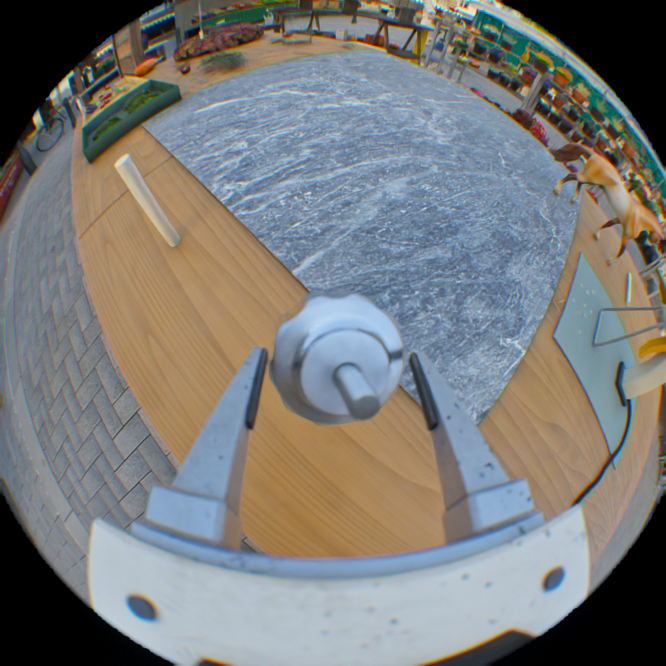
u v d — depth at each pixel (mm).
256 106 251
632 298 240
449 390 83
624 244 191
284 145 227
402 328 184
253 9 2676
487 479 54
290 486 155
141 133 244
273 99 258
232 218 203
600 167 153
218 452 59
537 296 203
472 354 182
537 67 631
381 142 238
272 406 168
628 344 208
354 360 92
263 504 150
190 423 160
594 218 275
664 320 89
